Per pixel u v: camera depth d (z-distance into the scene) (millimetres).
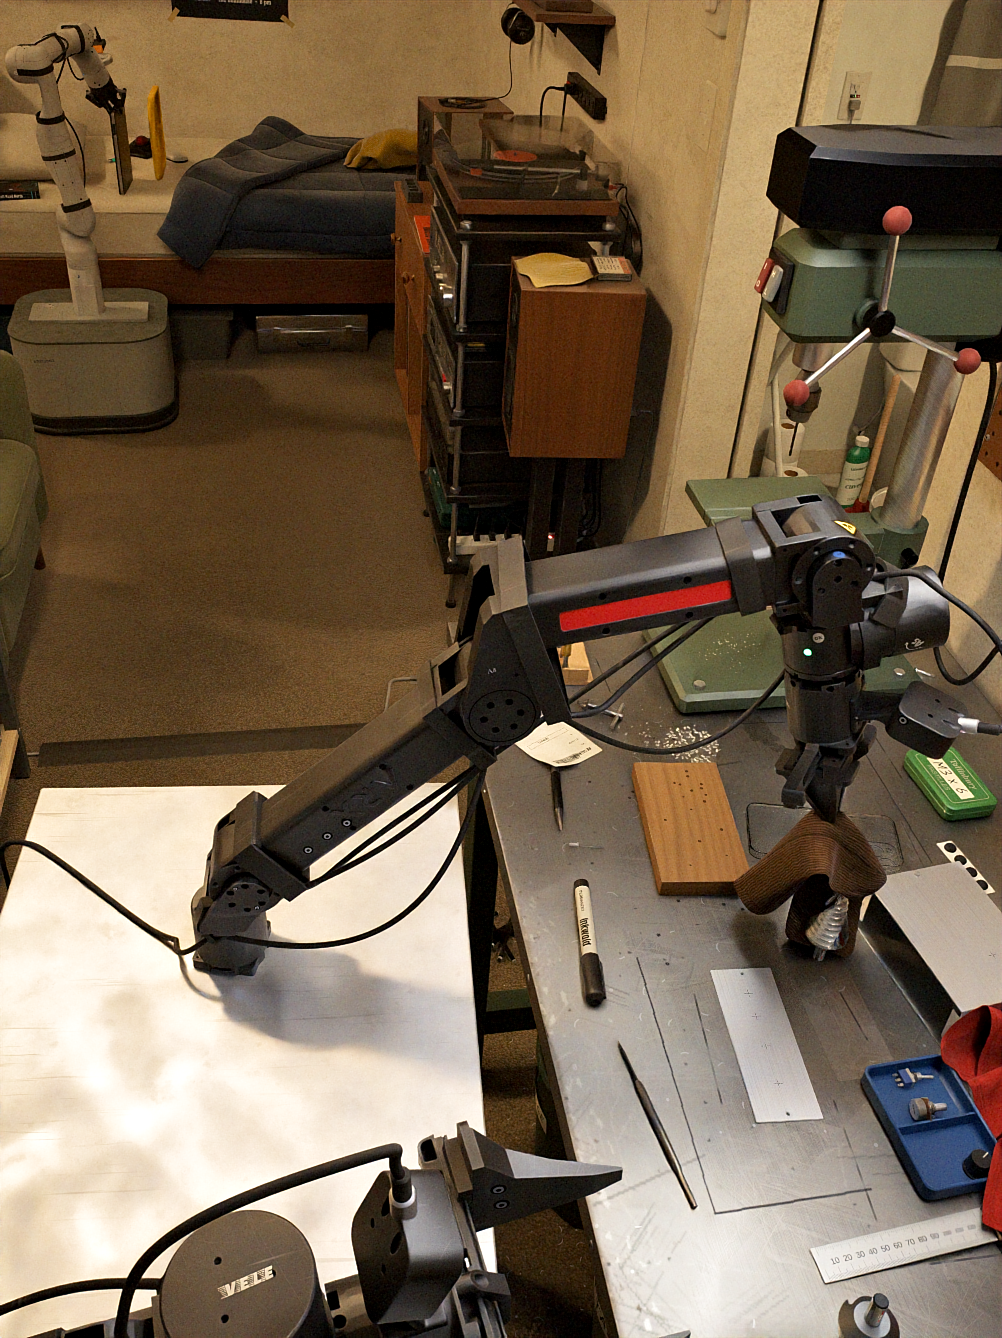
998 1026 963
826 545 807
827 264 1093
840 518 826
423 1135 893
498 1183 580
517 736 862
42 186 3902
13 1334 764
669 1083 963
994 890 1158
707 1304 823
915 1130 933
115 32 4334
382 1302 475
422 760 887
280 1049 945
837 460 3747
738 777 1269
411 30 4493
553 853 1163
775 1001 1032
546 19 2730
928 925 1042
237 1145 878
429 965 1021
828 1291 835
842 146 1039
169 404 3754
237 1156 871
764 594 831
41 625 2871
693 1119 938
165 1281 472
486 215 2556
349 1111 905
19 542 2533
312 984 998
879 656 871
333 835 923
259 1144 879
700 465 2525
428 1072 936
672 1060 981
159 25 4344
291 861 934
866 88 3076
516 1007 1856
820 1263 849
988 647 1422
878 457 3300
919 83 3096
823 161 1035
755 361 2394
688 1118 938
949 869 1099
